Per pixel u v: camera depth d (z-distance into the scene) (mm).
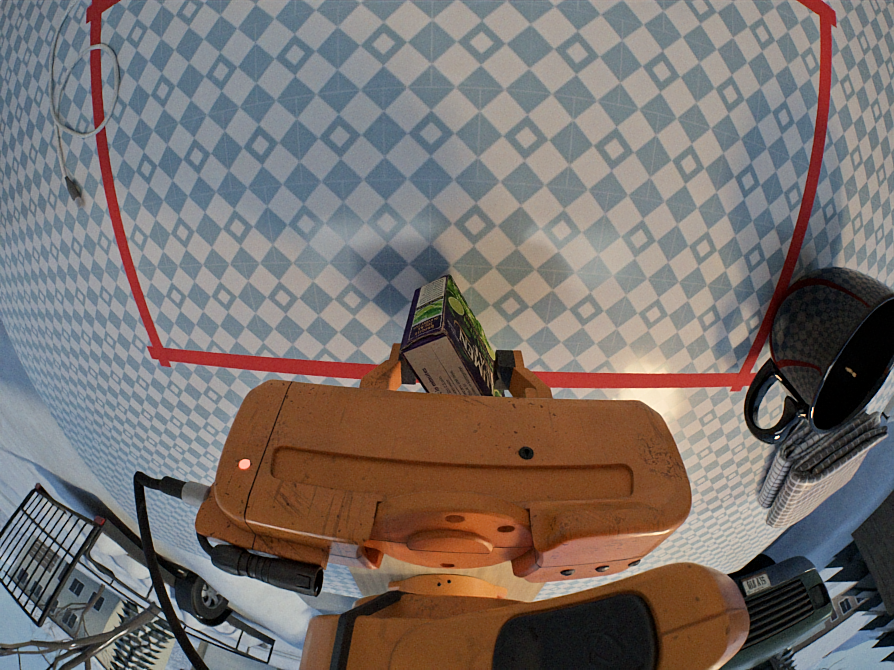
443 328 167
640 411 149
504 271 223
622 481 123
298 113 179
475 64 161
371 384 172
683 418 280
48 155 179
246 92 171
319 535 103
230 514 105
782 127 148
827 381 194
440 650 54
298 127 183
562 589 503
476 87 168
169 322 263
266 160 194
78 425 389
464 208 205
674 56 143
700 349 242
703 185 180
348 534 104
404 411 149
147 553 104
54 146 175
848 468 245
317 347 263
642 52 146
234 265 232
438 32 153
